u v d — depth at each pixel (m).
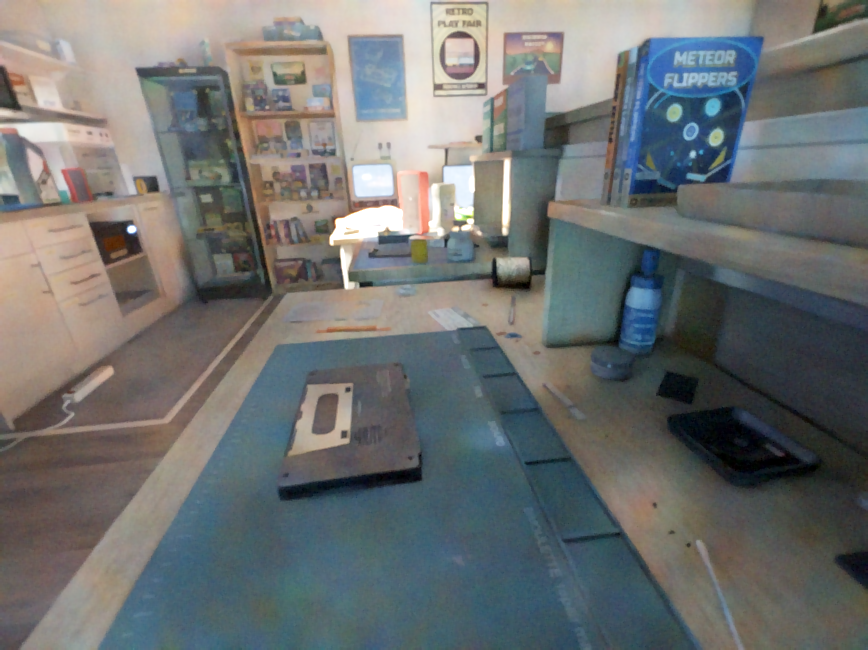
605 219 0.339
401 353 0.507
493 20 3.069
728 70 0.323
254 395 0.425
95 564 0.248
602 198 0.394
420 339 0.546
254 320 2.839
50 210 1.927
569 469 0.305
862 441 0.325
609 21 3.163
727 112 0.336
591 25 3.159
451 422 0.367
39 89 2.545
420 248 0.835
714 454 0.313
